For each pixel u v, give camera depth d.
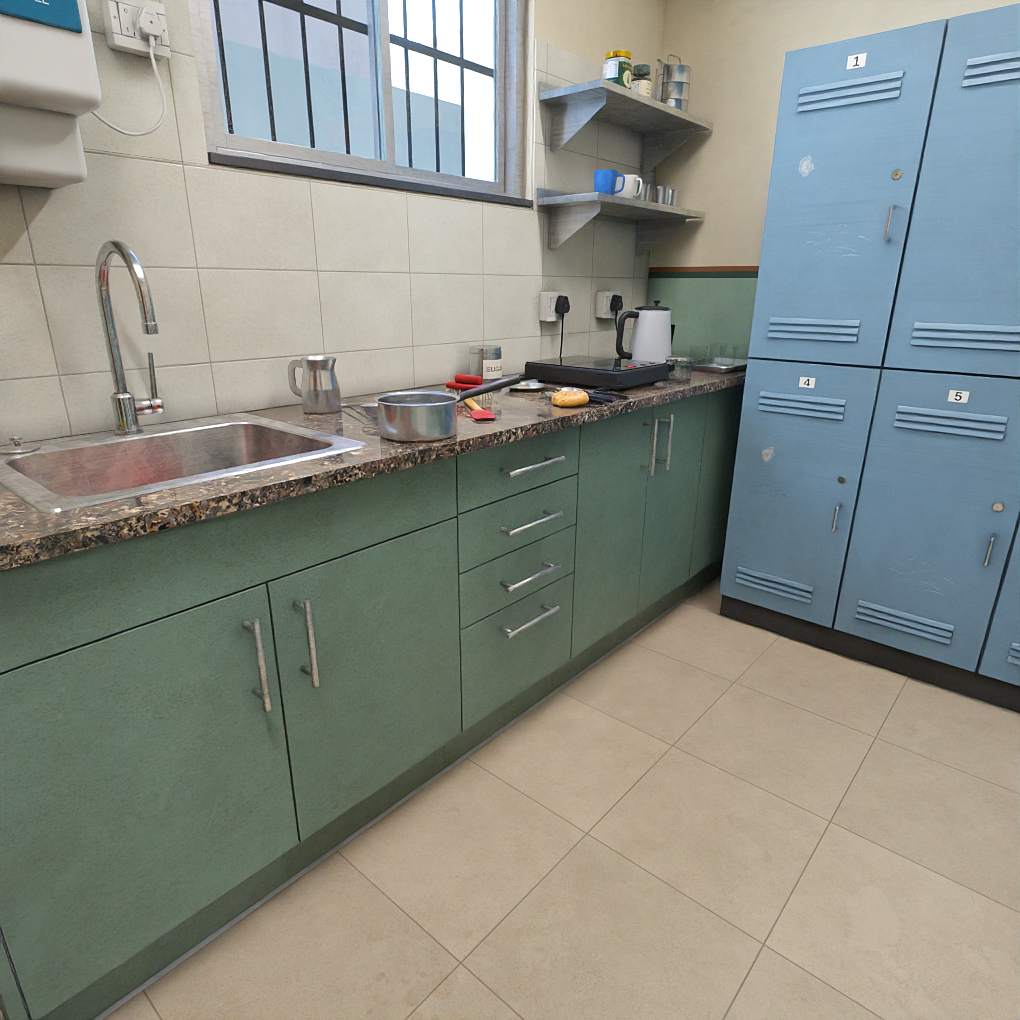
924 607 1.988
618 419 1.811
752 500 2.259
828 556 2.137
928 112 1.696
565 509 1.712
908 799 1.600
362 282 1.744
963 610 1.921
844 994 1.159
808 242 1.951
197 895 1.126
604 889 1.357
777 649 2.258
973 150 1.656
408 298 1.869
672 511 2.197
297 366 1.582
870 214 1.833
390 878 1.379
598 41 2.242
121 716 0.959
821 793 1.617
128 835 1.008
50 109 1.054
